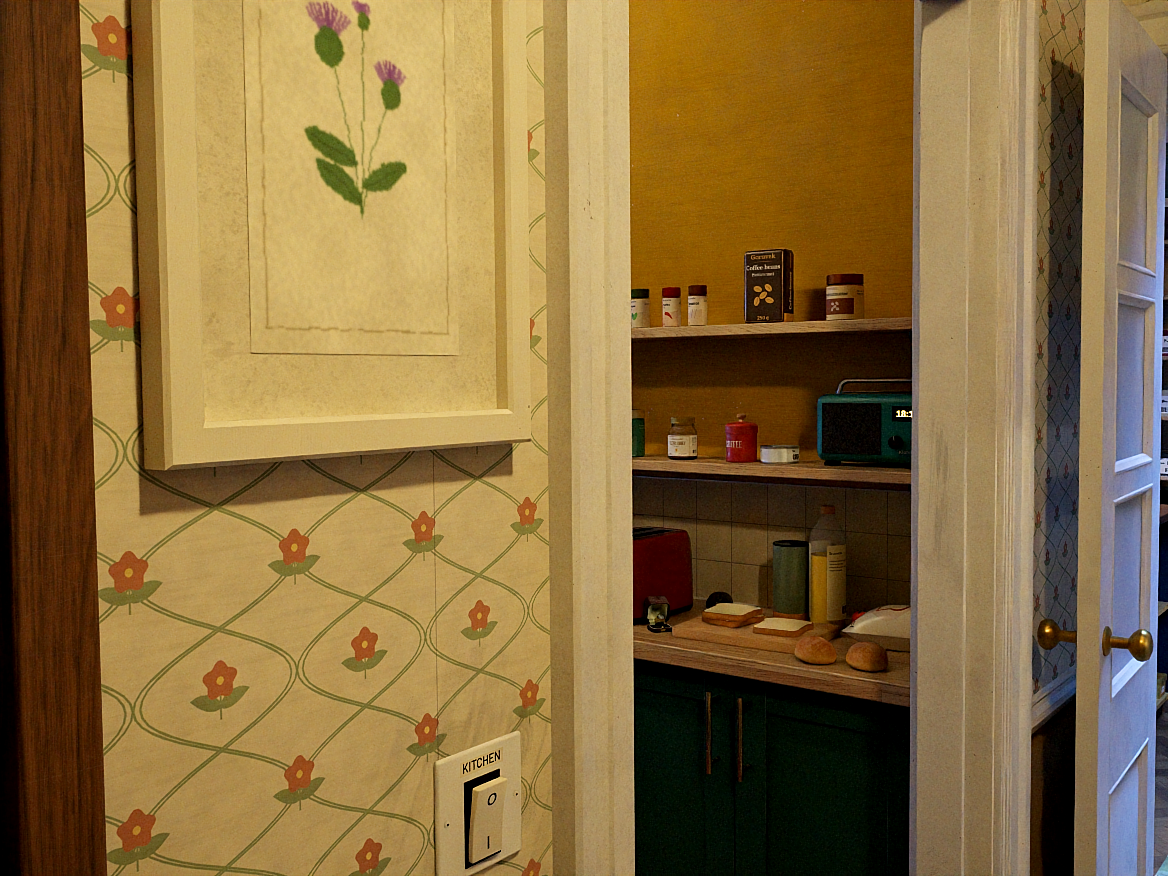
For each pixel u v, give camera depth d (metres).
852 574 2.577
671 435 2.673
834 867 2.192
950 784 1.808
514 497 0.866
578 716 0.894
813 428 2.629
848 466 2.437
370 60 0.729
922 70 1.781
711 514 2.799
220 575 0.663
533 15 0.870
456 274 0.795
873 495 2.537
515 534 0.868
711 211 2.769
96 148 0.597
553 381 0.890
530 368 0.877
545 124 0.883
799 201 2.624
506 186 0.817
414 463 0.783
